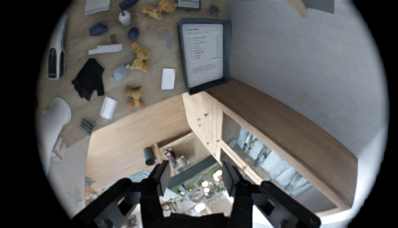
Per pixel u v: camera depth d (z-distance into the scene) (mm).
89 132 267
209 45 470
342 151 322
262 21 565
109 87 306
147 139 1518
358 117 249
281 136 483
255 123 566
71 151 331
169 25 329
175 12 308
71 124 221
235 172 90
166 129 1660
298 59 502
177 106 1575
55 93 130
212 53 504
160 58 385
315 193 472
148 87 416
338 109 369
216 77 603
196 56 466
